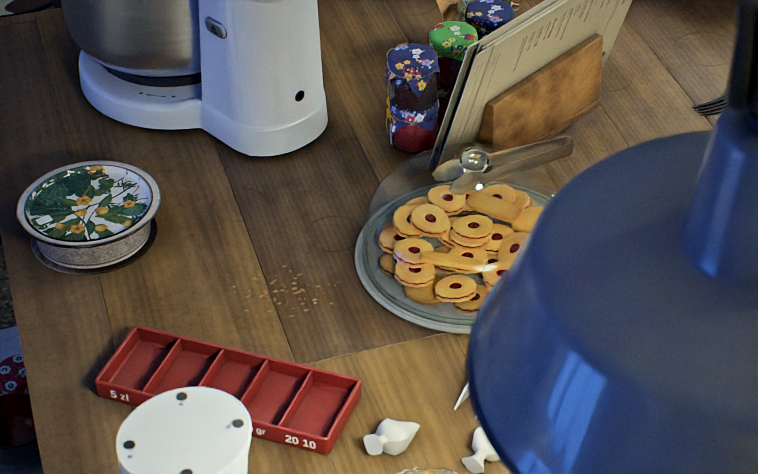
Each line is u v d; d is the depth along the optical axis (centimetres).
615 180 92.0
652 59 210.4
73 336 171.5
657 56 211.0
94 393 164.9
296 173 192.9
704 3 220.9
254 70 187.6
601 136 197.5
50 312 174.6
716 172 82.3
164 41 192.9
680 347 81.2
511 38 178.4
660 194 90.2
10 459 187.2
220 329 171.9
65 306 175.3
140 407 128.9
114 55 195.5
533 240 89.3
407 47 190.9
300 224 185.4
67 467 157.1
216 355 167.5
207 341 170.5
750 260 82.7
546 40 186.6
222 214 187.1
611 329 82.7
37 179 185.3
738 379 79.6
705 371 80.1
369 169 193.3
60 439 160.0
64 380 166.4
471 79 178.3
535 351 85.3
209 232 184.6
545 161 176.8
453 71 193.5
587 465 82.8
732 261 83.2
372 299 175.2
